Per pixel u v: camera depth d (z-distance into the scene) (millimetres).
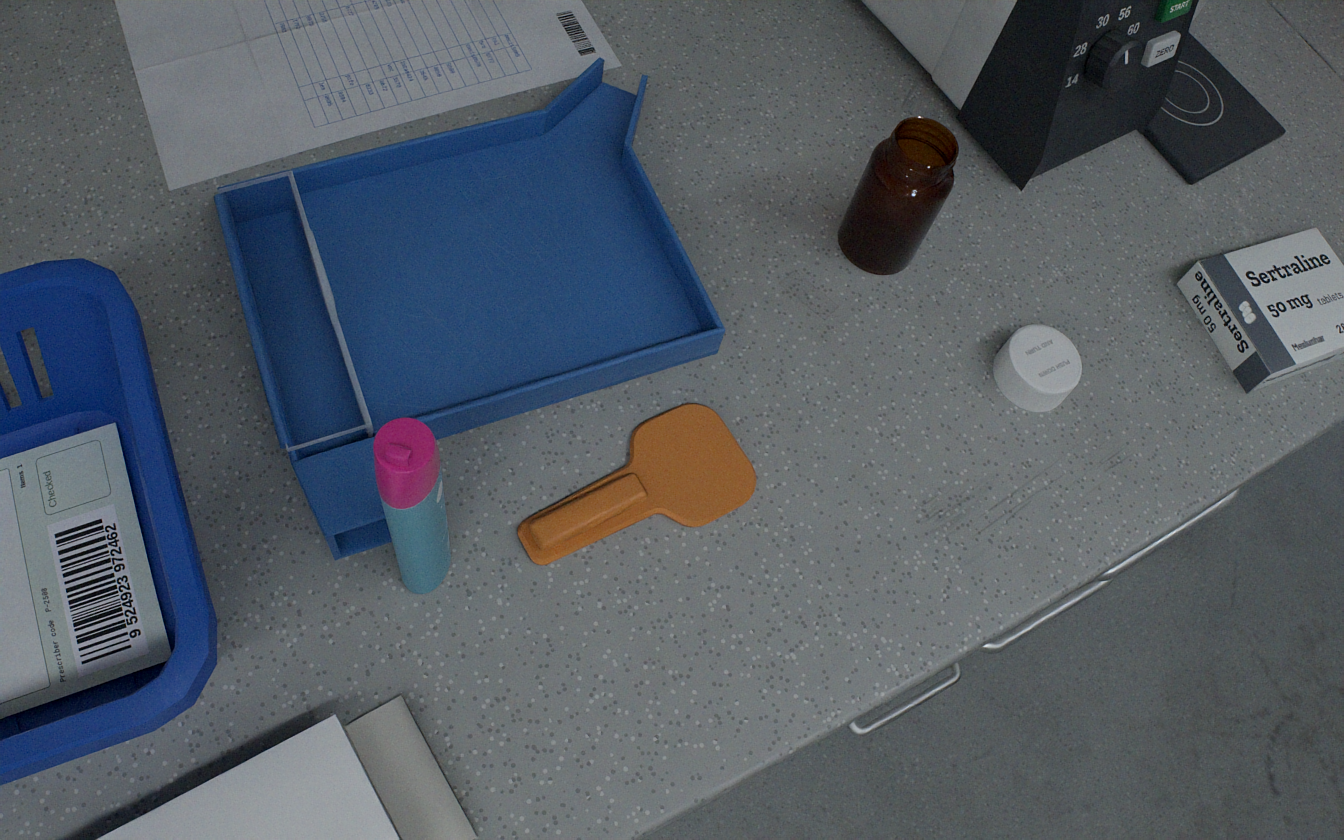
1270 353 502
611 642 414
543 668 405
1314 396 521
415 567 383
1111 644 1437
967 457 474
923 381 490
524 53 552
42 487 404
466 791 380
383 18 552
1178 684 1421
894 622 433
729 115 551
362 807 349
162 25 531
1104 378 506
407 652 401
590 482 444
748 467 452
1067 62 484
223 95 513
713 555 436
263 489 423
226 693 383
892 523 454
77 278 371
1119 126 562
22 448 413
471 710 394
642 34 571
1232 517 1562
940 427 480
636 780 390
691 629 420
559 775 387
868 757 1320
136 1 536
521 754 389
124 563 395
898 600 438
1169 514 475
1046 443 484
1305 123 624
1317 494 1605
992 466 474
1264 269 528
